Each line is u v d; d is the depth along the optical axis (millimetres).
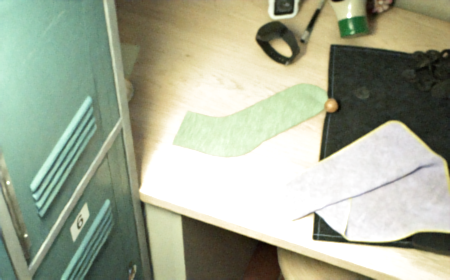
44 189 1149
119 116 1318
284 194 1485
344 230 1434
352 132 1553
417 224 1425
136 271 1642
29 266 1186
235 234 2028
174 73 1644
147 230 1637
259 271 2283
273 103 1596
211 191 1499
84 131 1203
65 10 1038
